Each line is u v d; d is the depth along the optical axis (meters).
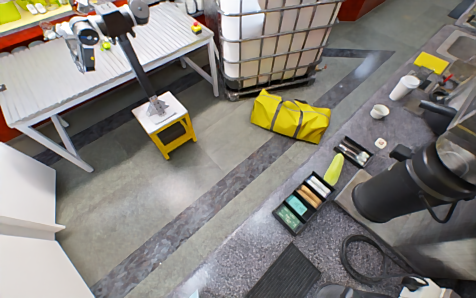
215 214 1.672
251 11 1.543
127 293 1.383
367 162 0.910
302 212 0.793
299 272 0.695
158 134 1.786
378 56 2.866
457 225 0.540
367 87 2.520
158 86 2.470
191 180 1.828
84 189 1.767
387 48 2.974
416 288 0.596
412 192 0.550
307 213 0.805
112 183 1.801
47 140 1.391
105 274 1.439
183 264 1.480
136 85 2.473
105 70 1.437
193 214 1.669
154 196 1.744
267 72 2.152
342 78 2.603
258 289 0.671
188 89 2.450
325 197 0.816
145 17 1.072
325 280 0.690
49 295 1.049
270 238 0.757
